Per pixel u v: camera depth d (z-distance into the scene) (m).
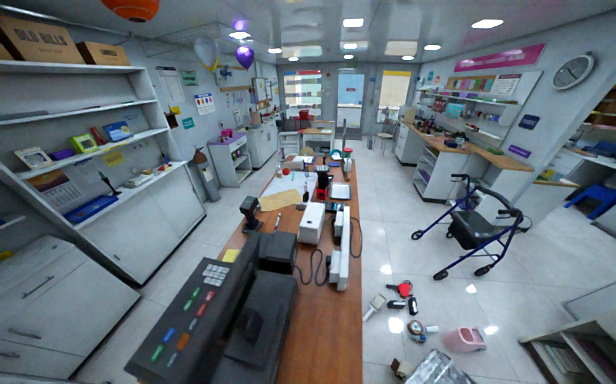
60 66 0.831
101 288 1.072
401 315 1.292
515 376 0.886
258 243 0.399
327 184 1.133
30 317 0.736
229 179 2.993
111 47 1.076
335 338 0.518
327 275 0.720
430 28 1.588
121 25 1.142
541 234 1.862
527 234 1.881
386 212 2.397
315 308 0.605
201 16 1.224
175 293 1.474
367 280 1.586
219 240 2.052
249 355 0.397
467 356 1.008
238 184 3.025
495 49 1.855
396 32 1.804
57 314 0.840
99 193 1.294
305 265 0.766
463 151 1.978
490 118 1.868
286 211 1.081
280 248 0.691
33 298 0.748
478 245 1.270
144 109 1.564
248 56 2.037
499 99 1.744
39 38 0.745
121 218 1.277
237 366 0.385
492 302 1.282
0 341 0.640
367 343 1.149
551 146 1.280
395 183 3.043
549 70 1.283
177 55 1.841
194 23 1.334
